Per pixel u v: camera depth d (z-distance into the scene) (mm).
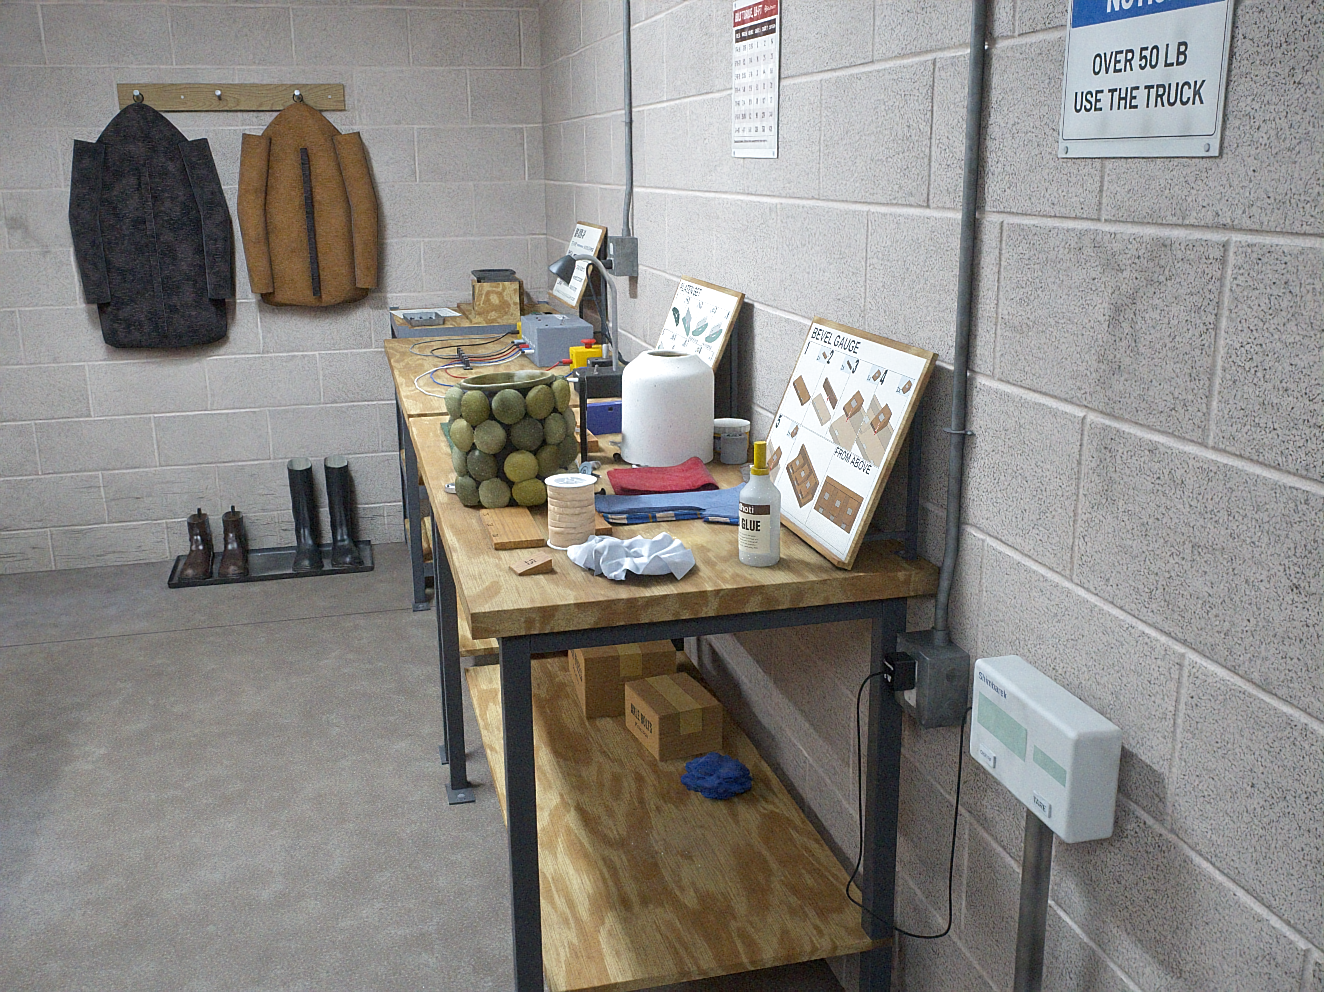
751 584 1682
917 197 1744
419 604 4247
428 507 4967
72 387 4538
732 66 2485
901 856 1968
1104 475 1360
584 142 3974
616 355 3058
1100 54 1305
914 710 1735
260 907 2537
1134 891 1364
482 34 4576
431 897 2563
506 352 3755
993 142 1536
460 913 2508
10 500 4584
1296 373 1076
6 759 3186
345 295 4608
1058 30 1387
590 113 3846
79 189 4245
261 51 4413
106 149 4276
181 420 4659
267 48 4415
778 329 2339
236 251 4558
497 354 3648
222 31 4368
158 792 3008
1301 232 1058
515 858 1728
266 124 4477
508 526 1921
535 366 3492
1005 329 1541
